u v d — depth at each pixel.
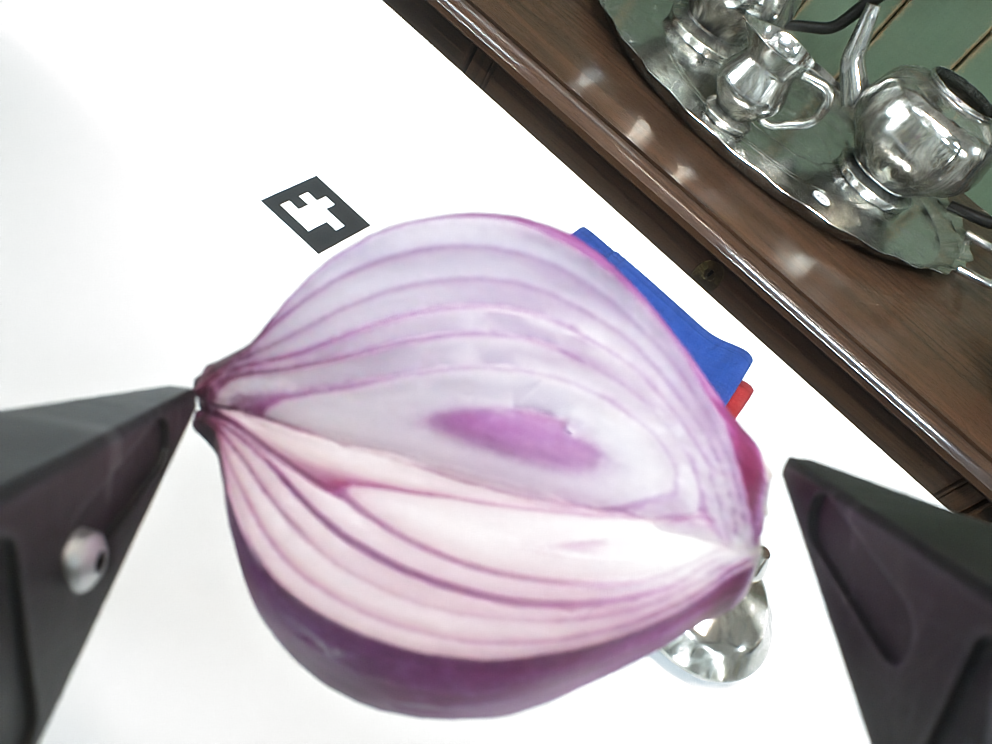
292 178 0.421
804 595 0.409
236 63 0.456
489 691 0.089
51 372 0.300
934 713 0.073
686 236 0.655
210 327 0.344
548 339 0.106
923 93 0.703
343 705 0.277
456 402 0.109
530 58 0.649
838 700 0.378
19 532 0.064
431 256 0.105
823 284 0.639
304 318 0.110
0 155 0.347
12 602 0.066
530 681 0.089
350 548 0.096
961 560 0.075
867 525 0.088
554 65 0.654
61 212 0.344
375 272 0.107
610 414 0.106
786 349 0.653
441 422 0.110
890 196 0.769
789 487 0.108
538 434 0.108
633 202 0.667
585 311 0.104
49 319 0.313
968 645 0.069
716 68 0.799
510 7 0.680
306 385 0.111
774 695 0.363
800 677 0.376
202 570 0.283
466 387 0.108
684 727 0.332
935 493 0.639
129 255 0.347
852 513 0.091
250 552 0.094
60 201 0.347
